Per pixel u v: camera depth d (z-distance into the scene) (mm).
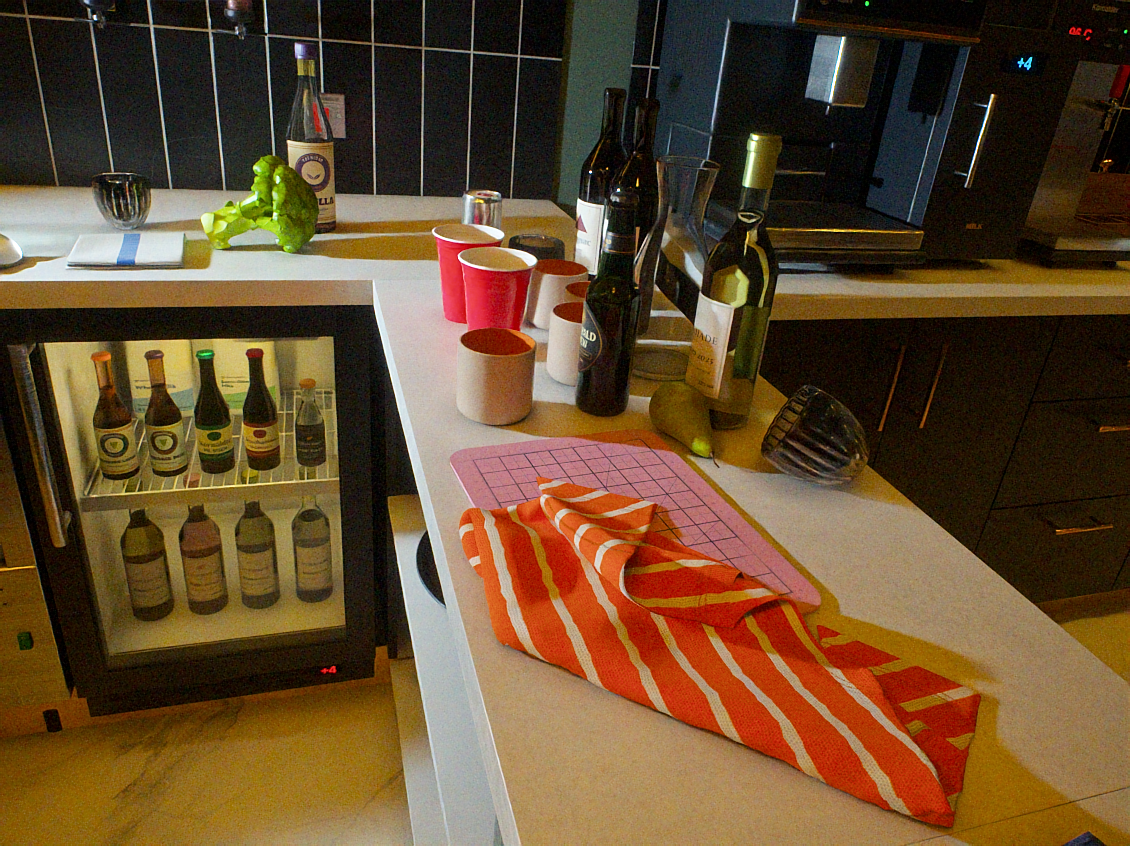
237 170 1643
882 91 1620
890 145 1606
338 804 1428
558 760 465
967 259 1710
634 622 553
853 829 441
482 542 606
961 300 1447
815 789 463
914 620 608
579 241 1173
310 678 1615
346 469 1395
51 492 1203
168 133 1578
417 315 1102
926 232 1547
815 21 1253
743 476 783
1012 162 1533
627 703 508
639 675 504
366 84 1642
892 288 1448
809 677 530
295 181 1263
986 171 1525
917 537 713
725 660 537
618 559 574
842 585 640
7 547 1294
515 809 433
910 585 648
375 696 1657
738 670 529
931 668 562
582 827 427
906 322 1465
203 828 1363
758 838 431
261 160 1262
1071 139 1788
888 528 722
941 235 1560
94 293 1119
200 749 1504
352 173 1710
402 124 1696
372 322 1571
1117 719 534
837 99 1400
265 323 1244
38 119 1506
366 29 1598
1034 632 608
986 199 1553
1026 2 1700
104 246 1220
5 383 1173
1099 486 1842
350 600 1518
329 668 1616
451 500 699
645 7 1733
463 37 1655
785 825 440
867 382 1501
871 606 619
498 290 945
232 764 1481
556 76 1743
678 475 768
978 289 1497
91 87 1508
